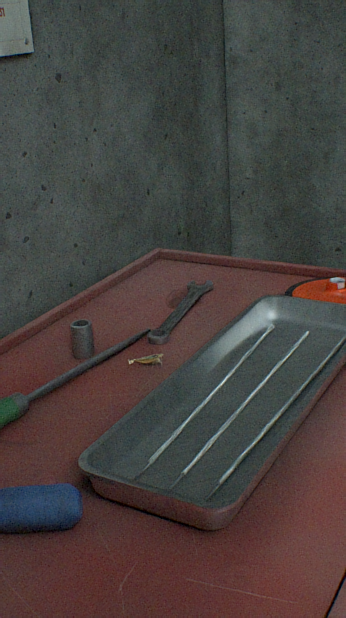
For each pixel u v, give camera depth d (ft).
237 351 2.472
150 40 3.422
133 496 1.720
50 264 2.996
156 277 3.252
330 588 1.478
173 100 3.676
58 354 2.582
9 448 2.039
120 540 1.654
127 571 1.561
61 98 2.917
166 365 2.447
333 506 1.714
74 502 1.661
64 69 2.910
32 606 1.487
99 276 3.313
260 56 3.984
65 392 2.319
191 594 1.488
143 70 3.404
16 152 2.733
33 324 2.748
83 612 1.463
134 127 3.401
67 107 2.957
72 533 1.687
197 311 2.860
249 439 1.976
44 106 2.835
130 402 2.232
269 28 3.905
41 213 2.904
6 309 2.799
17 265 2.821
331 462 1.876
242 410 2.119
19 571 1.583
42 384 2.380
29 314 2.922
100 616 1.450
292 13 3.817
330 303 2.592
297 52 3.875
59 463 1.954
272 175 4.194
